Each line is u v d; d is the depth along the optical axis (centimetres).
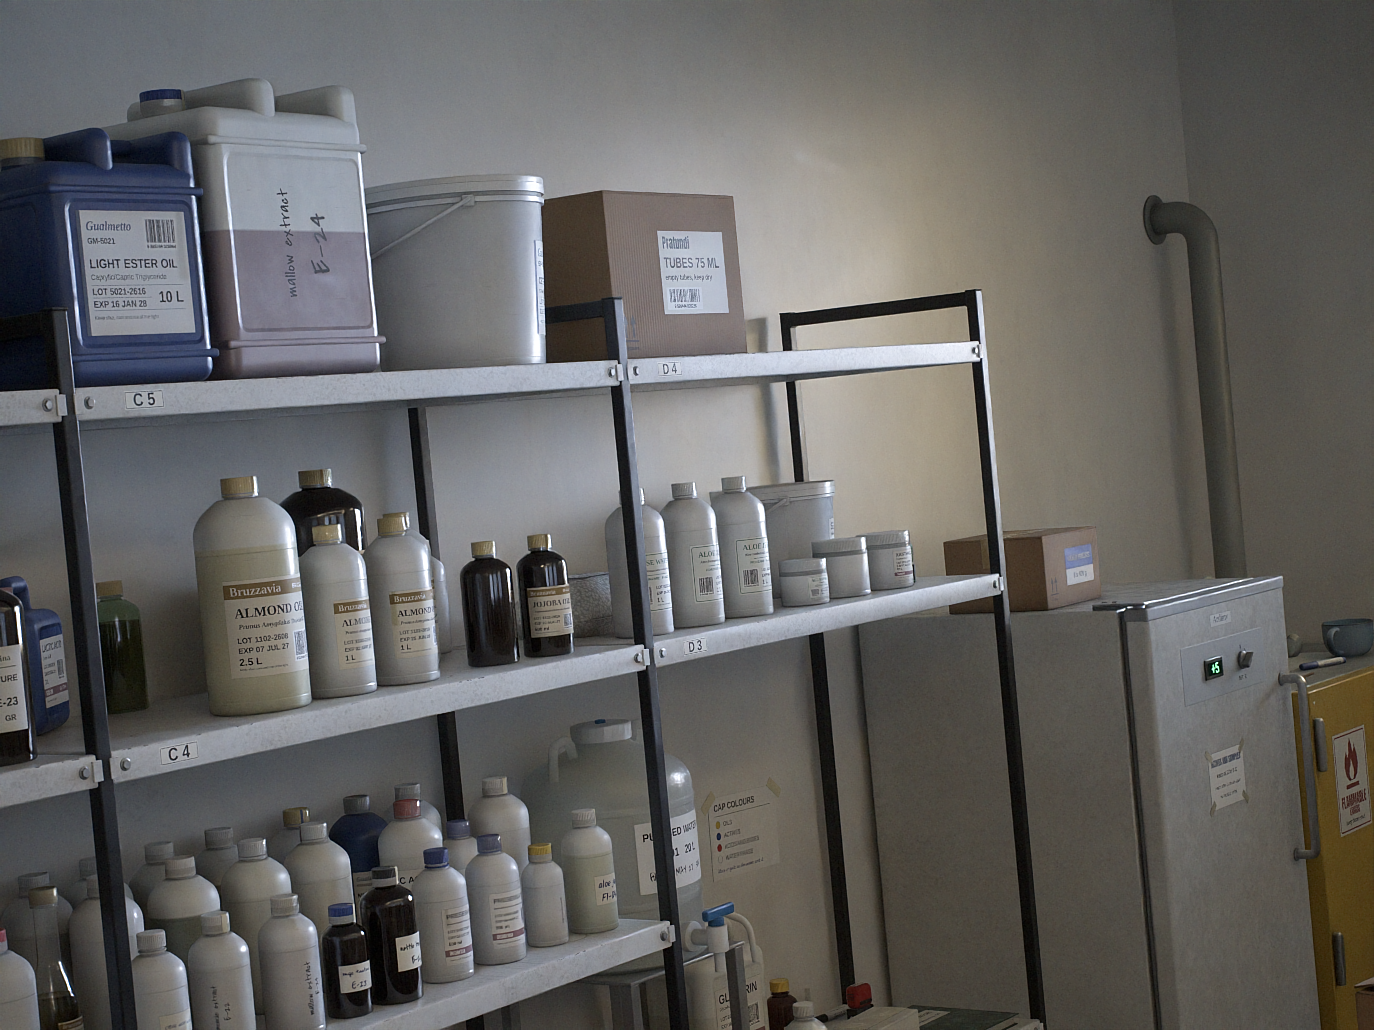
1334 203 607.5
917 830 491.9
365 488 392.1
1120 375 595.5
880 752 495.6
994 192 552.9
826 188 500.0
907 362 435.7
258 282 316.8
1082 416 579.5
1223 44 621.2
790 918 476.6
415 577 342.6
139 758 295.9
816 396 493.2
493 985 342.7
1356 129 602.9
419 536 371.4
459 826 371.8
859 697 499.5
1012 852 479.6
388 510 395.9
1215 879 475.0
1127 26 608.0
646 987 432.2
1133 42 610.1
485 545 360.4
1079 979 473.2
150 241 302.5
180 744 300.9
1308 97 609.3
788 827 477.7
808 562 419.2
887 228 517.2
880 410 511.4
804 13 497.1
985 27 553.6
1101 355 588.5
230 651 319.7
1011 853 479.8
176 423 357.8
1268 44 614.3
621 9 450.4
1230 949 478.4
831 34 504.4
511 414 420.6
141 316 300.8
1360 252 604.7
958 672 483.5
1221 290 605.1
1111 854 467.1
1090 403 582.9
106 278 297.1
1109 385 590.9
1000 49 558.4
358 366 331.7
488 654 358.8
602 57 445.3
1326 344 611.5
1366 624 572.2
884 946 501.7
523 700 419.1
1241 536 606.7
